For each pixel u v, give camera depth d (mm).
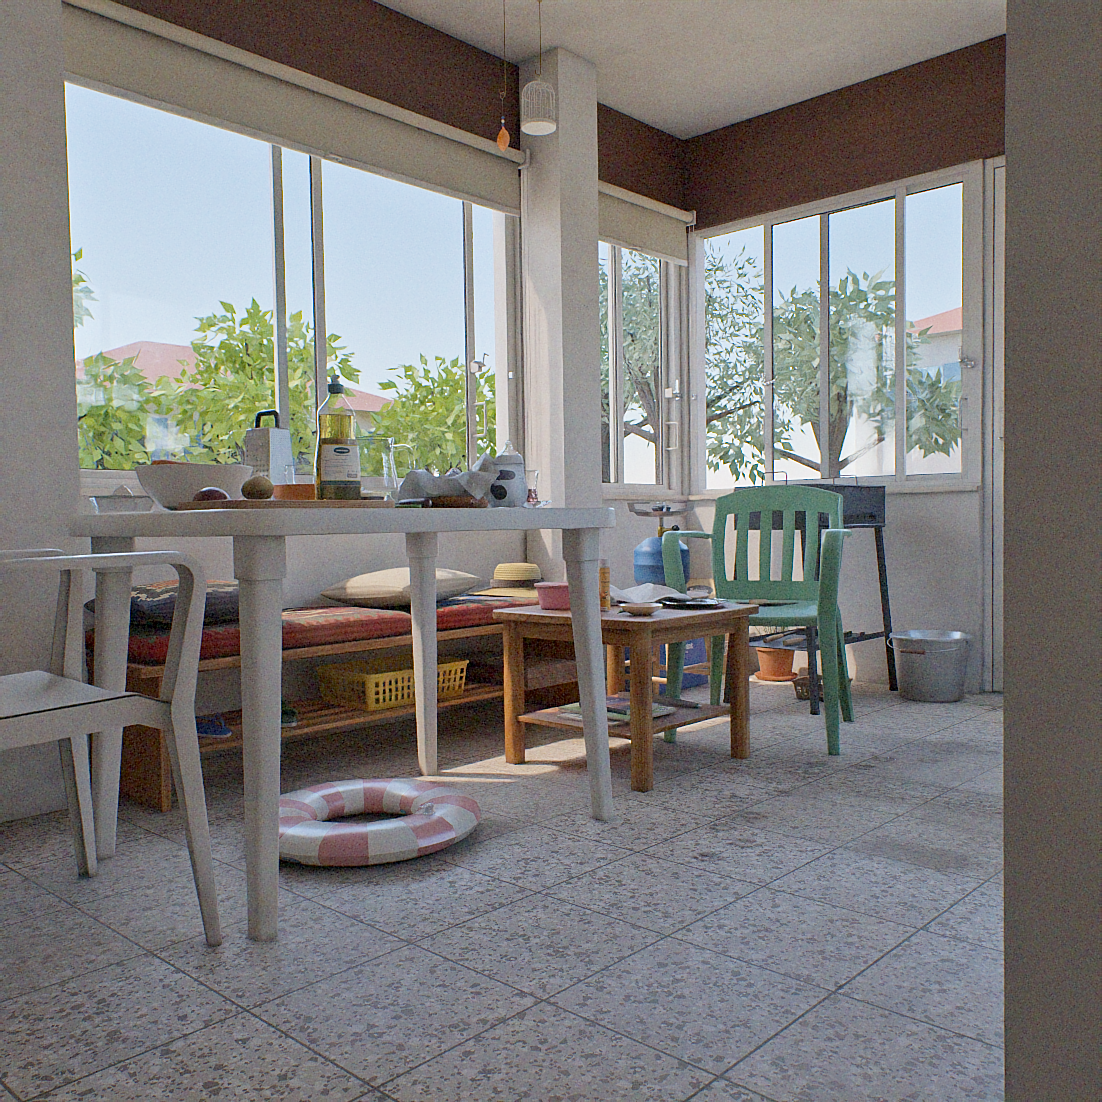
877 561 4002
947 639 3688
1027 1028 720
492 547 3860
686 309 4756
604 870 2001
